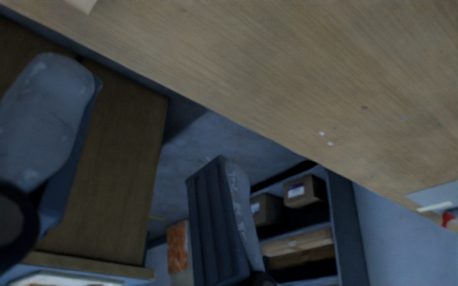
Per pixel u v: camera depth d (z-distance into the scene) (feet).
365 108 1.030
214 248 0.261
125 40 0.814
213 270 0.250
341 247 5.974
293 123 1.108
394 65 0.869
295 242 6.805
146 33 0.794
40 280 3.846
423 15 0.737
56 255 3.547
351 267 5.937
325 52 0.836
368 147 1.233
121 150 4.661
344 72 0.896
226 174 0.299
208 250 0.263
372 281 6.119
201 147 7.067
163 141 6.884
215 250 0.260
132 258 4.168
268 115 1.071
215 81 0.937
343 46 0.817
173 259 11.318
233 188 0.291
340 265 5.742
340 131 1.144
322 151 1.264
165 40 0.812
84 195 4.082
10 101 0.184
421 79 0.913
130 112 5.011
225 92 0.977
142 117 5.122
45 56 0.202
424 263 5.555
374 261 6.224
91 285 4.422
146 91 5.374
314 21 0.756
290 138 1.188
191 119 6.187
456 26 0.761
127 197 4.445
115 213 4.251
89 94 0.213
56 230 3.728
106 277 3.948
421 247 5.679
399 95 0.973
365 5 0.717
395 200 1.680
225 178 0.294
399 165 1.352
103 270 3.797
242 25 0.769
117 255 4.061
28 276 3.761
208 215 0.282
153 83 5.341
